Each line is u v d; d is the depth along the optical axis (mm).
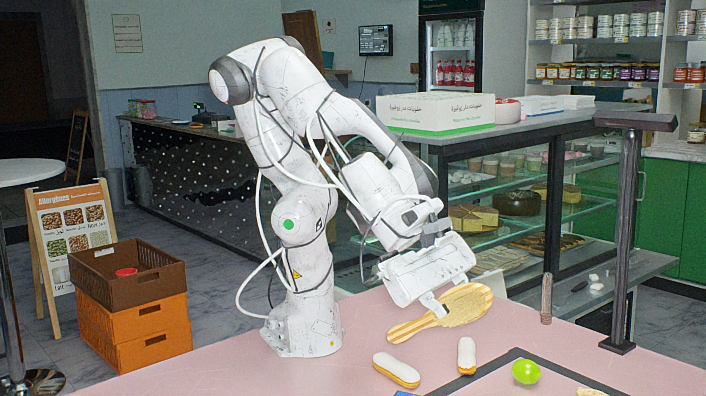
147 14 6569
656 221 3952
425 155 1990
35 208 3581
